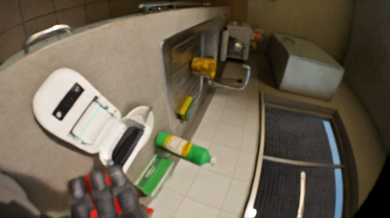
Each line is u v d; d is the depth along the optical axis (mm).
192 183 431
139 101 302
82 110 147
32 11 512
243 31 1122
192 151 344
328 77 564
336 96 610
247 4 1355
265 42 1448
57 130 118
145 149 361
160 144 387
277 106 816
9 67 79
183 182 440
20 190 59
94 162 203
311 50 781
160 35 324
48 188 110
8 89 79
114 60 221
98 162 212
